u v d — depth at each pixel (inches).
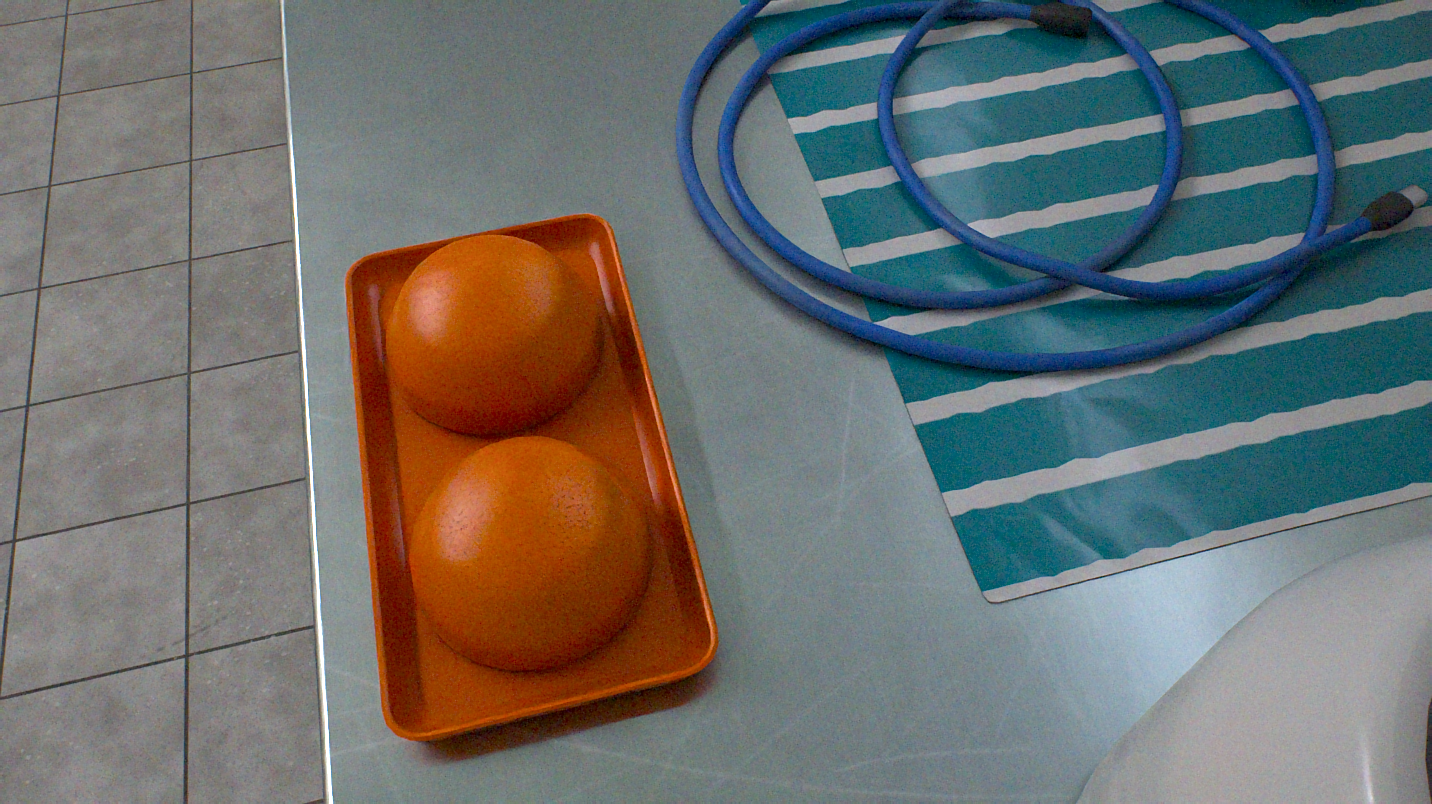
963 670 14.19
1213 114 19.45
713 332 17.09
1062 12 20.30
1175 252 17.79
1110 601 14.67
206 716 50.61
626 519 14.17
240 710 50.74
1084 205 18.35
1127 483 15.56
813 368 16.71
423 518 14.12
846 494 15.56
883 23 20.83
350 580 14.95
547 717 13.93
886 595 14.75
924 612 14.61
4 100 72.50
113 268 64.81
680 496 15.03
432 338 15.33
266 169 68.93
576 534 13.63
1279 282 17.11
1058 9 20.33
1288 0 21.05
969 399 16.34
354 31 20.93
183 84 73.13
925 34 20.40
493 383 15.37
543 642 13.64
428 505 14.14
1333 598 9.18
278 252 65.33
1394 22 20.68
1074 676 14.13
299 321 17.32
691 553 14.59
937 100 19.71
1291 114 19.42
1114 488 15.52
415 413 16.24
